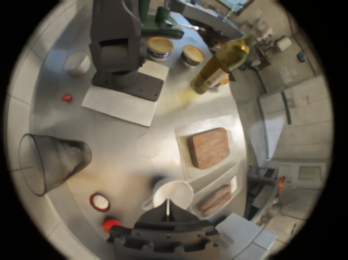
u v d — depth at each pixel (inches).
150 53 9.57
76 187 5.92
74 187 5.82
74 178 6.05
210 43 56.92
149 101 9.11
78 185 6.07
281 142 58.50
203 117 11.28
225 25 30.91
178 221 2.08
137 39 3.07
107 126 8.06
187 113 10.69
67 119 6.62
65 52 5.96
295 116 39.38
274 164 59.58
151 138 9.19
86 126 7.35
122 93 8.40
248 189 53.88
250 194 47.45
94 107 7.41
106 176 7.35
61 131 6.20
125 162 8.15
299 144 35.93
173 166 9.44
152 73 9.59
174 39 12.17
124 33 2.64
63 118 6.42
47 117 4.73
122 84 7.23
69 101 6.82
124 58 3.87
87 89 7.66
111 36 2.53
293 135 43.43
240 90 70.47
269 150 74.54
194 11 23.70
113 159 7.84
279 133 60.63
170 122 9.96
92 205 5.87
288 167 40.77
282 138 57.13
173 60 11.27
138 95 8.46
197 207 9.57
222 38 62.66
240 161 12.72
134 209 7.53
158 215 2.46
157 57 9.96
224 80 11.46
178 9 32.77
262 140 75.70
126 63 4.19
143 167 8.58
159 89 9.15
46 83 4.05
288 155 48.84
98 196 6.39
